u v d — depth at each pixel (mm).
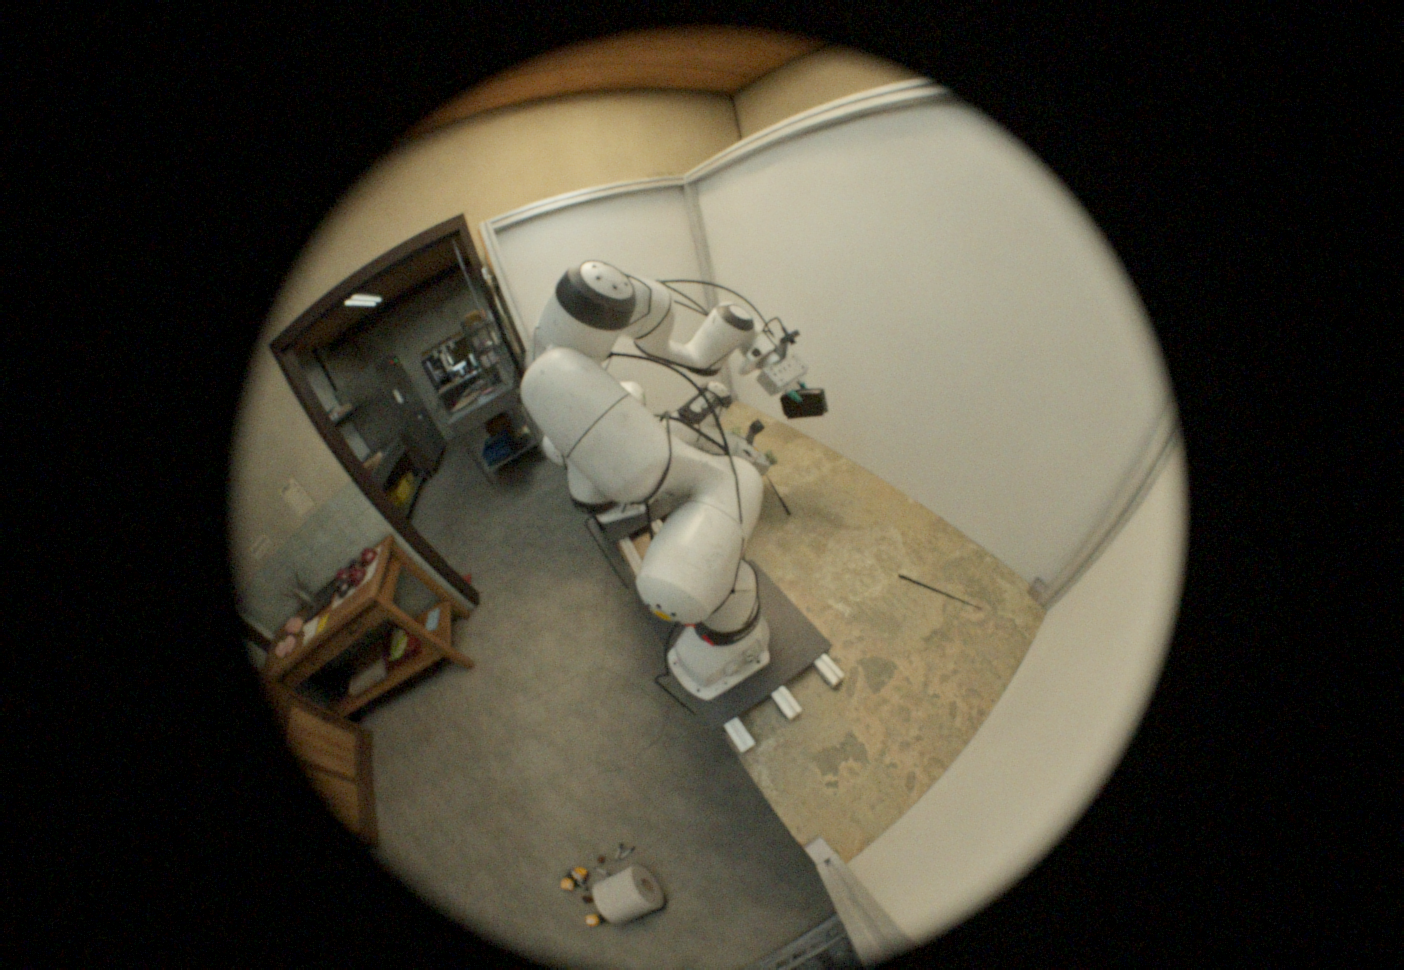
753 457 863
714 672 539
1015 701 349
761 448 1183
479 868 665
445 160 575
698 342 653
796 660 582
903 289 557
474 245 894
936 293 494
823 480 994
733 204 802
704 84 764
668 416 366
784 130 451
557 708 1283
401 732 1155
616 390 325
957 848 163
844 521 857
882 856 260
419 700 1325
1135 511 256
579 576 1880
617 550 1827
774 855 731
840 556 778
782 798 423
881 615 639
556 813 911
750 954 439
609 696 1309
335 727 873
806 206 613
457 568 2157
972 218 325
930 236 422
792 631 629
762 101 834
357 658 1267
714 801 923
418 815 801
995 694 433
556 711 1272
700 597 328
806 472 1037
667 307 463
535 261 819
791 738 502
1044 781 139
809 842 343
